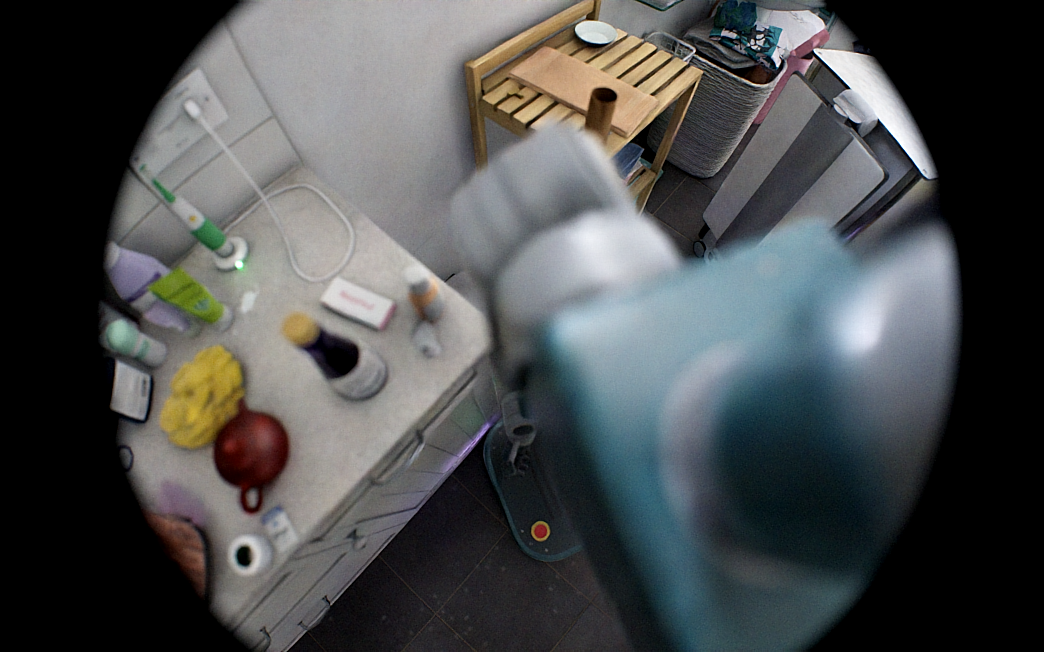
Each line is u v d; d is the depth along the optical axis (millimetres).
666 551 112
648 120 744
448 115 816
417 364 475
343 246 541
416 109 735
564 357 136
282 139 548
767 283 151
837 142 745
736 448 86
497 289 197
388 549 1110
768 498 75
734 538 106
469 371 489
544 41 891
